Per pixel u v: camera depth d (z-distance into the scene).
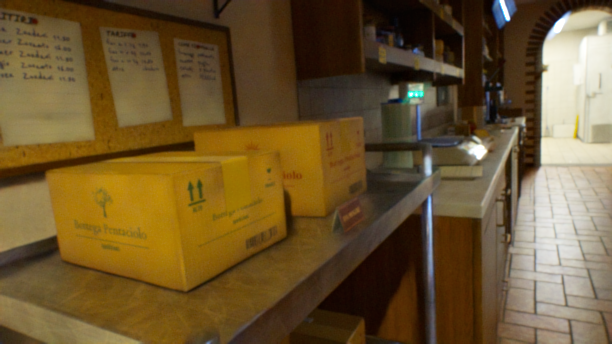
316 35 1.326
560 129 10.212
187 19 0.929
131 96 0.806
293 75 1.381
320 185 0.674
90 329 0.334
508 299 2.391
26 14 0.638
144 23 0.832
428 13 2.146
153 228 0.439
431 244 0.903
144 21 0.832
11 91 0.621
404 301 1.341
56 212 0.550
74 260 0.547
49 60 0.669
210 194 0.457
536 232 3.494
